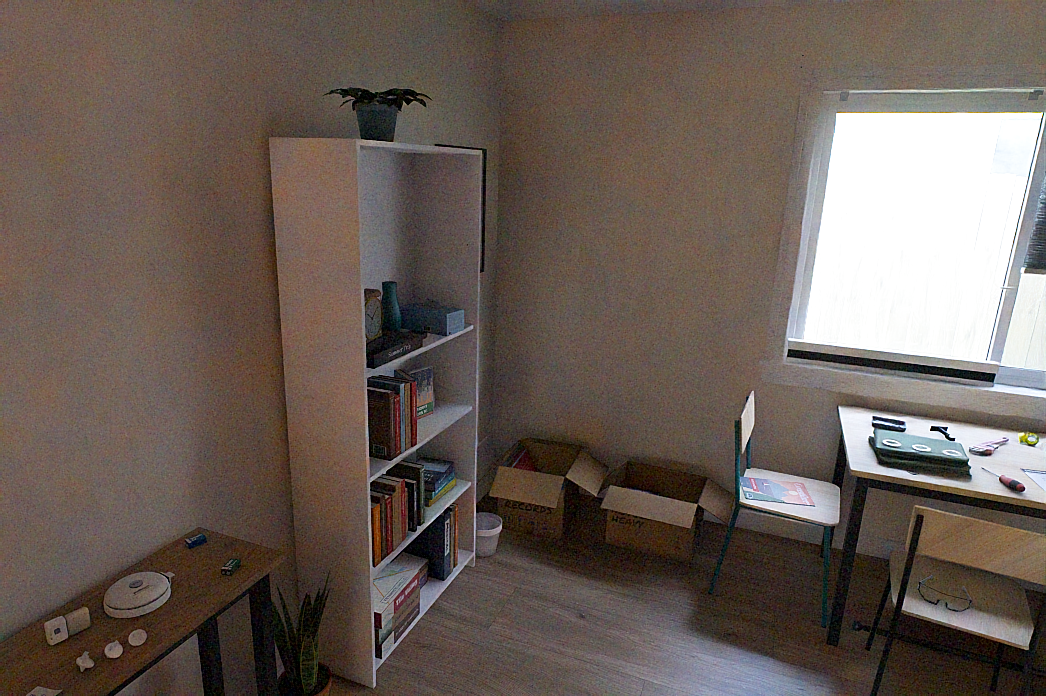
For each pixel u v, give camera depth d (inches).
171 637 54.47
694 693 89.63
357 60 87.86
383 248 97.54
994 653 99.31
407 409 89.37
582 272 132.75
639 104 121.10
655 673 92.98
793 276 117.84
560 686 90.04
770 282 119.85
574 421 141.24
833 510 104.18
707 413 129.94
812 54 109.06
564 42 123.51
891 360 115.70
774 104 112.87
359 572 84.46
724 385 127.39
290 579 88.85
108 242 58.76
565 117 126.72
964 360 111.52
